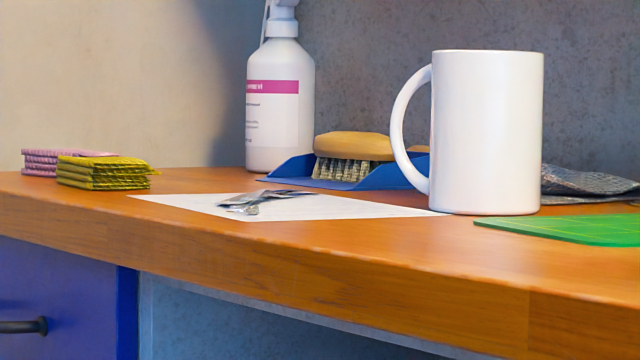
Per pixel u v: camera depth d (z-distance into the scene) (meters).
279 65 1.534
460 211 1.090
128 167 1.286
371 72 1.661
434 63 1.109
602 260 0.818
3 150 1.606
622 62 1.339
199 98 1.740
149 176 1.475
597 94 1.367
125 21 1.680
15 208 1.242
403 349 1.275
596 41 1.366
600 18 1.361
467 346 0.754
